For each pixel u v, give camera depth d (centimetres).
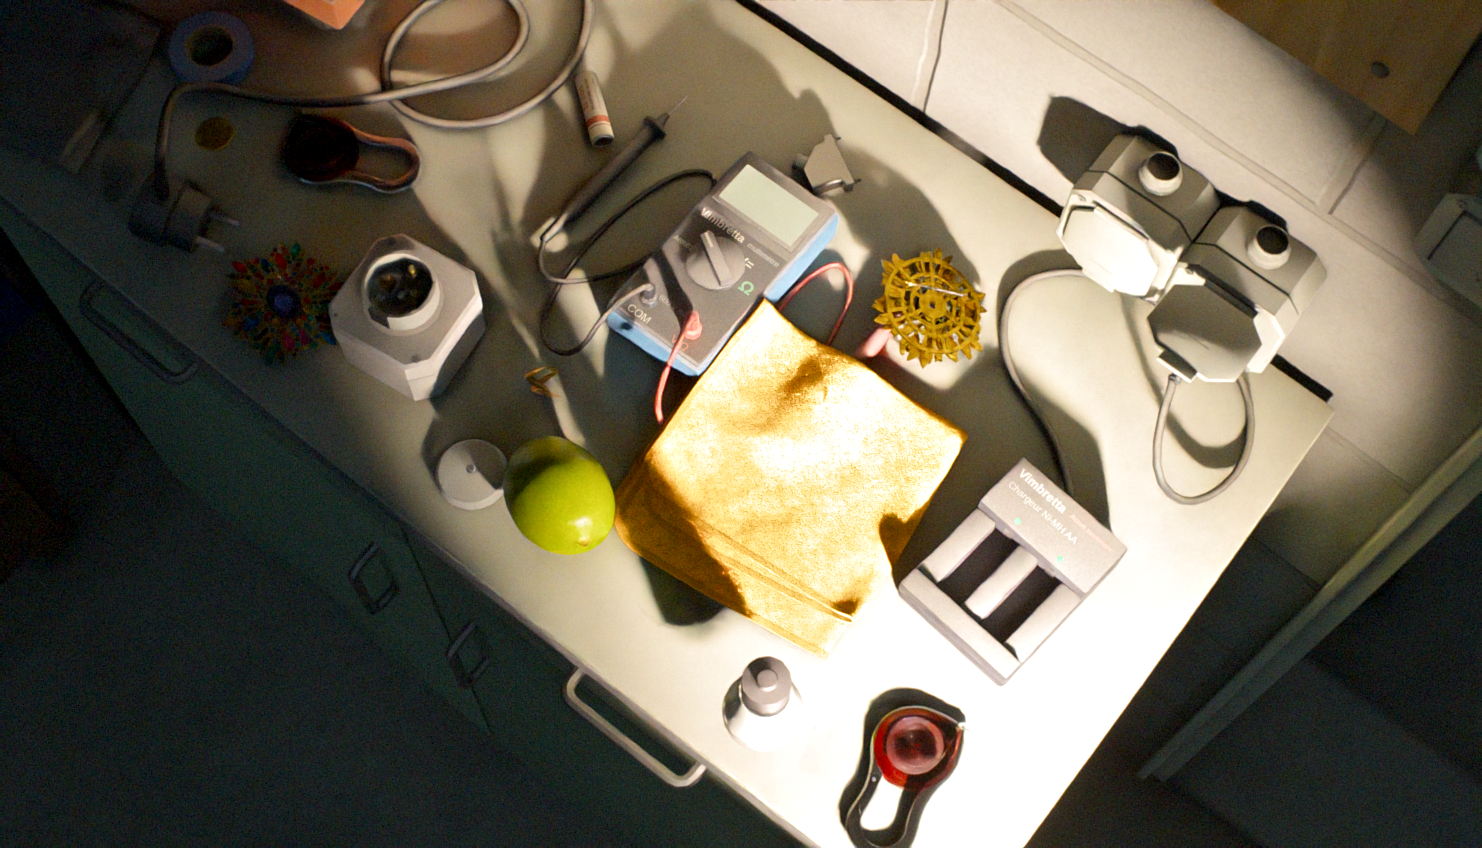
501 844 187.9
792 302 116.2
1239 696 161.7
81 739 190.4
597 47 122.5
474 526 110.4
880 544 109.8
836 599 108.3
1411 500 116.7
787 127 120.7
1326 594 133.8
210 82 118.1
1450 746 193.8
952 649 108.5
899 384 114.4
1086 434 113.5
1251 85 98.0
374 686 193.4
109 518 199.2
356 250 116.7
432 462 111.8
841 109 121.3
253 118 120.0
